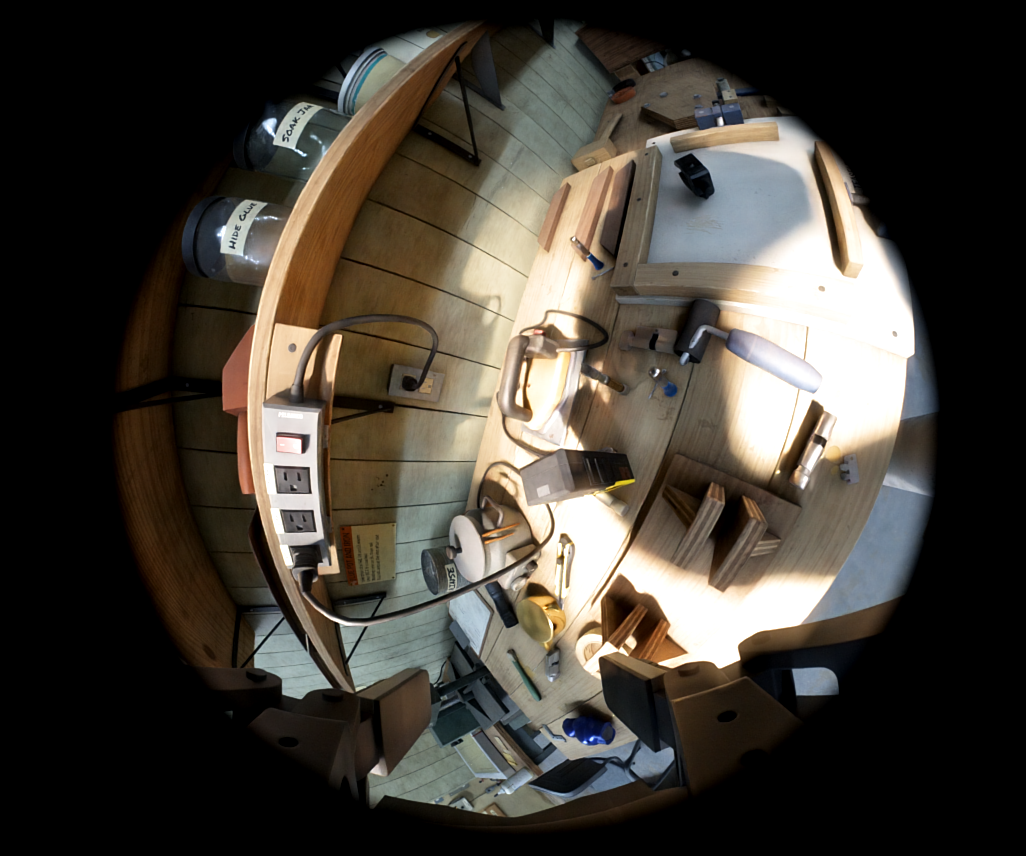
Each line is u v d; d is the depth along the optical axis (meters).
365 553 0.494
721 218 0.185
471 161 0.322
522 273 0.538
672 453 0.270
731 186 0.158
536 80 0.243
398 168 0.257
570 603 0.354
